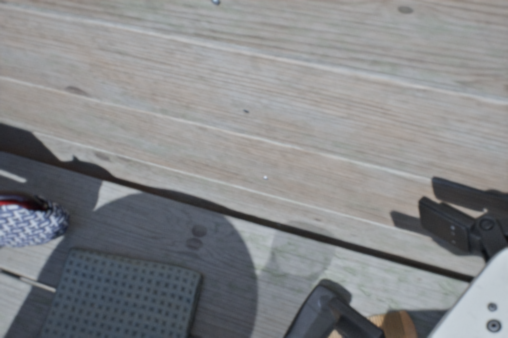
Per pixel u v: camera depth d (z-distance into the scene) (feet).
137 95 1.577
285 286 1.945
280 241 2.022
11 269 2.124
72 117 1.891
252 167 1.746
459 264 1.870
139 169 2.122
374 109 1.242
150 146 1.880
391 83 1.140
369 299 1.885
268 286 1.954
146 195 2.183
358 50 1.092
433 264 1.951
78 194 2.229
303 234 2.135
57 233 2.060
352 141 1.396
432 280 1.883
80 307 1.975
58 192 2.246
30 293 2.066
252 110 1.431
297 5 1.039
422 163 1.374
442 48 1.007
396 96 1.173
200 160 1.838
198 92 1.444
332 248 1.983
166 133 1.742
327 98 1.267
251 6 1.085
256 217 2.147
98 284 2.003
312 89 1.256
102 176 2.358
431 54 1.030
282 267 1.977
